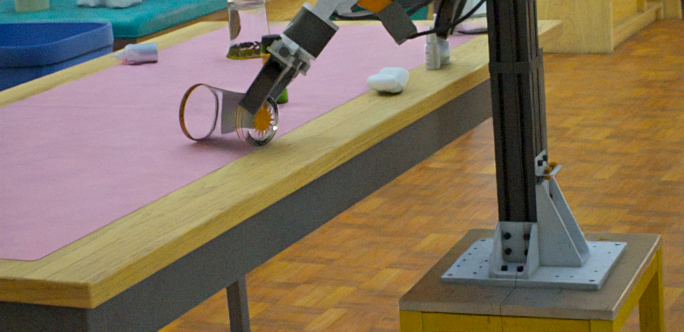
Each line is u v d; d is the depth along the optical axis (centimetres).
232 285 330.7
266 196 194.9
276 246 205.5
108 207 190.3
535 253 243.4
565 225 248.5
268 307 387.2
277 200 197.6
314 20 211.0
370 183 230.1
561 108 570.1
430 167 504.5
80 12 452.8
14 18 454.5
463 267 248.1
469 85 252.6
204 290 189.9
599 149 509.2
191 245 179.8
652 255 253.0
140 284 177.6
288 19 816.5
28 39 443.1
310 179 205.1
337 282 401.4
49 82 272.8
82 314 167.9
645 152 500.9
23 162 216.4
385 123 225.0
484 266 247.8
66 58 407.6
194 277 187.8
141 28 438.1
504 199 245.2
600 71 627.4
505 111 241.5
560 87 604.6
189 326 378.5
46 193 199.1
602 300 231.5
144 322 178.6
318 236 441.4
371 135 221.0
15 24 443.6
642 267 245.8
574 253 243.3
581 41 666.1
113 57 291.9
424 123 246.7
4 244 178.5
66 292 164.2
